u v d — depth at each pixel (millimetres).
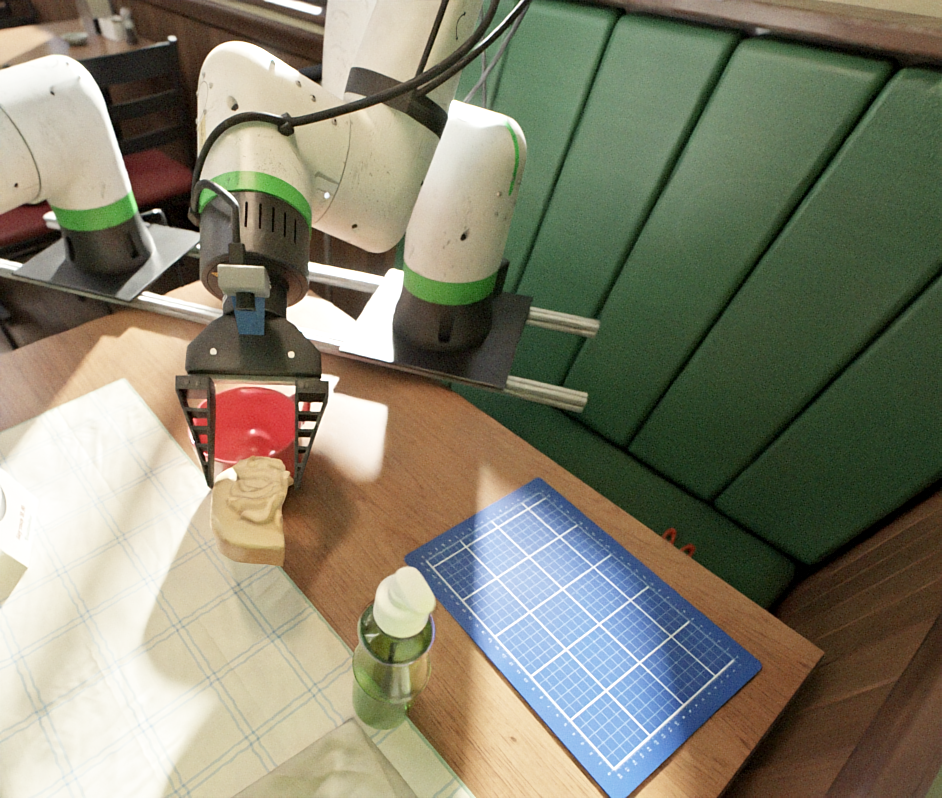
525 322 798
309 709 454
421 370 699
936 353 636
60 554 553
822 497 793
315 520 579
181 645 491
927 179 583
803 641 489
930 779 291
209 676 473
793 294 716
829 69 604
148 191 1746
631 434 993
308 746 427
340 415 682
